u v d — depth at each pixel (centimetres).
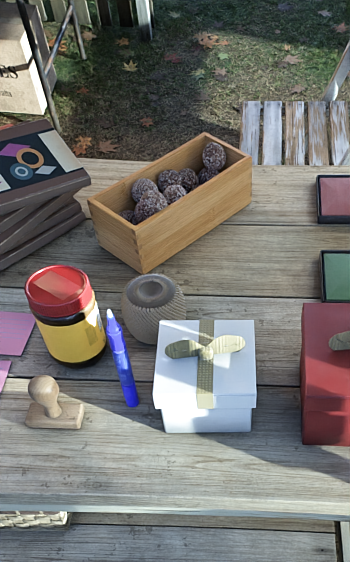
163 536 120.2
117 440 67.9
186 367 63.9
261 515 78.3
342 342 61.7
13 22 246.6
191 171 91.6
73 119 256.7
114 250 86.9
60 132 251.1
